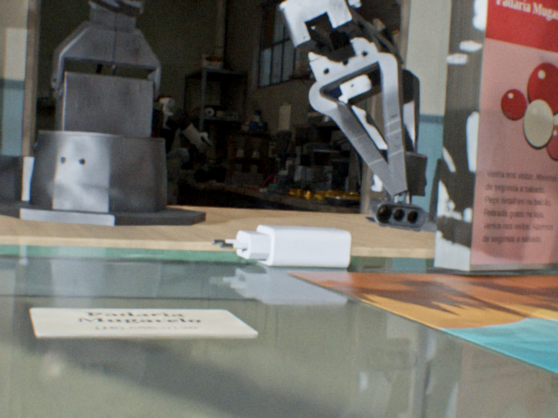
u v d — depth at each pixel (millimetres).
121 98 884
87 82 867
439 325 403
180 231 784
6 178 970
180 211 917
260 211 1164
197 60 8605
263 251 587
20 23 1956
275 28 7466
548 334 398
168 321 371
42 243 657
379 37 548
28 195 940
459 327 401
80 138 836
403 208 529
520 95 614
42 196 857
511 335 389
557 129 641
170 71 8821
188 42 8847
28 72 1970
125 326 355
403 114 520
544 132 633
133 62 883
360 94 572
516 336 388
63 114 860
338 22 476
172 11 8780
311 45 493
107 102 878
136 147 852
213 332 354
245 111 8004
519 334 393
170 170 5380
